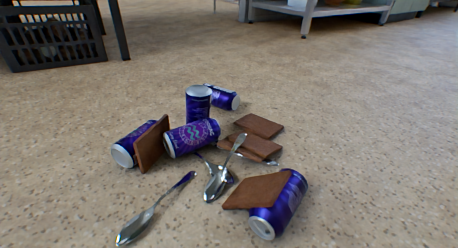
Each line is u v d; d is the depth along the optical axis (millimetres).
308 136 579
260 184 382
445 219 392
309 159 506
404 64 1112
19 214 368
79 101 682
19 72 842
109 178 438
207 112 525
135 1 2827
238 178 452
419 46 1432
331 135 586
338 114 678
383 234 364
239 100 666
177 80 838
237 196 387
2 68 869
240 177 454
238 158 500
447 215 399
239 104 704
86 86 769
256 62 1042
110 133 556
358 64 1083
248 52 1169
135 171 456
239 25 1766
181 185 422
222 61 1035
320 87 837
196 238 346
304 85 846
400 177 471
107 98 704
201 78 862
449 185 458
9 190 406
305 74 941
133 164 443
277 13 2026
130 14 2010
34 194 401
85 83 788
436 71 1041
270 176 388
